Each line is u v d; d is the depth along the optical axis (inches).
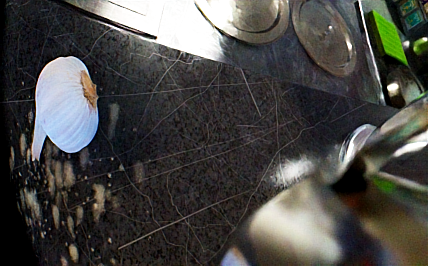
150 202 4.31
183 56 6.91
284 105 10.84
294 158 10.12
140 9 8.88
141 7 8.96
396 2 173.64
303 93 12.34
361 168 1.99
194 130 6.50
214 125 7.28
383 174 2.52
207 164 6.50
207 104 7.30
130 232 3.40
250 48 16.47
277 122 10.07
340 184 2.01
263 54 17.49
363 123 16.32
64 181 1.99
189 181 5.70
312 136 11.70
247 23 17.07
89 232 2.24
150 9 9.56
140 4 8.92
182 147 5.89
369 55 38.69
